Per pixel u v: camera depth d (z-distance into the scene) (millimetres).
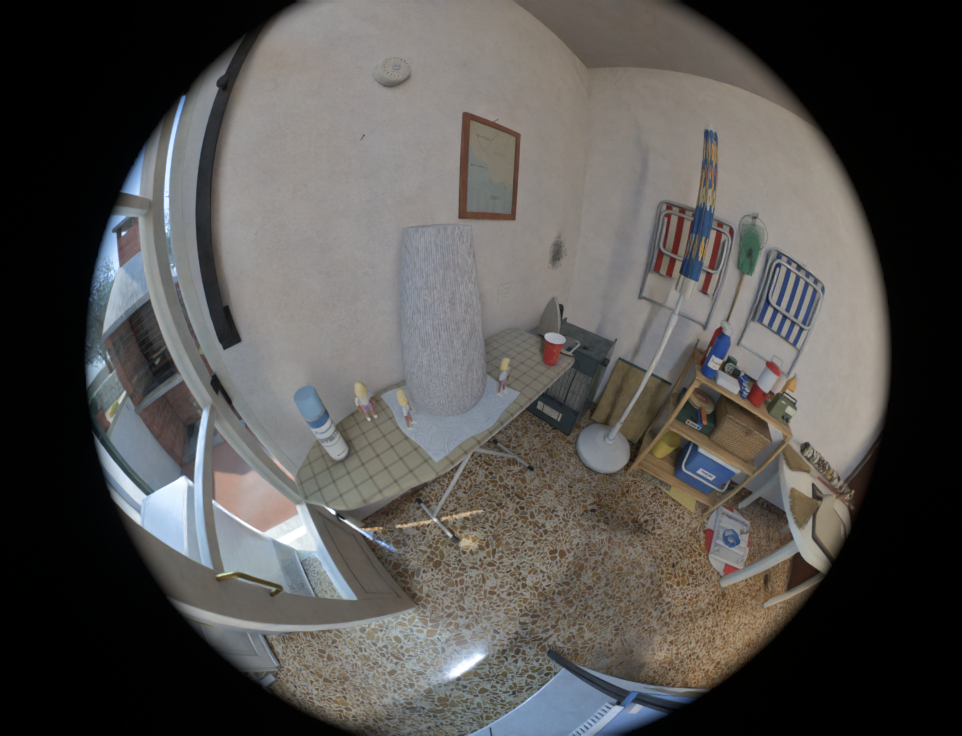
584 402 1362
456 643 465
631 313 1327
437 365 515
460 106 448
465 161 572
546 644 450
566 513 1108
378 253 556
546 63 465
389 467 478
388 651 355
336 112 253
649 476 1213
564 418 1507
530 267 1112
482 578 795
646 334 1299
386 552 853
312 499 363
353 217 454
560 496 1207
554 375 805
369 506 937
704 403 969
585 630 485
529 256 1067
